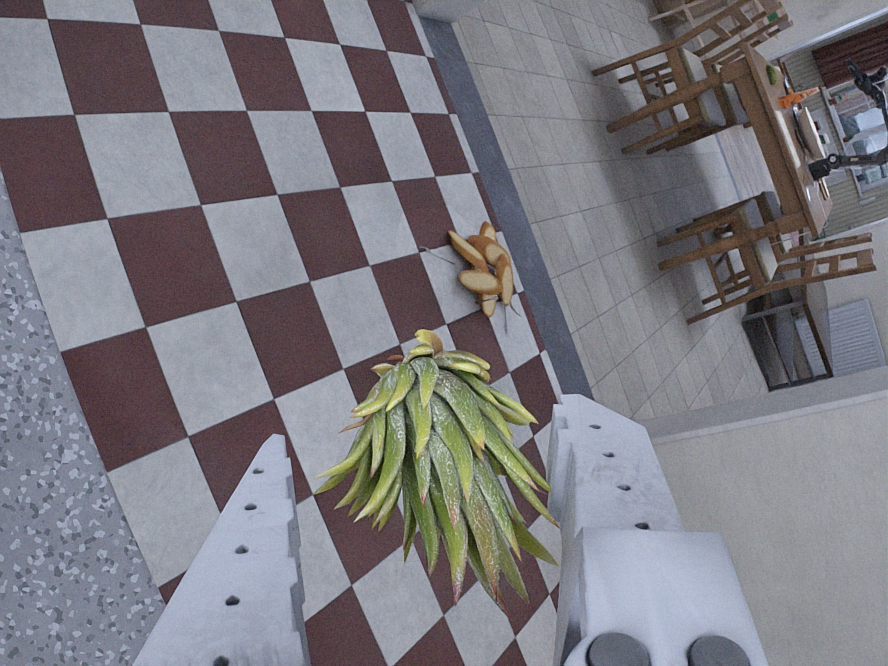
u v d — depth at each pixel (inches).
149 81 47.35
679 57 116.80
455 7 82.07
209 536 3.53
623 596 2.61
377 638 50.42
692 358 126.43
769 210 143.35
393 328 61.81
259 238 52.17
